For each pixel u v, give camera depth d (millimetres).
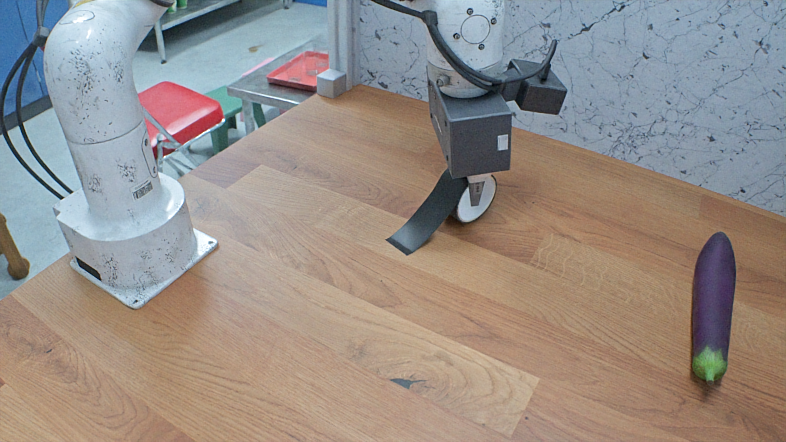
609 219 688
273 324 539
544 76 557
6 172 2343
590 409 468
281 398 472
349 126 857
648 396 478
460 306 565
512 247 640
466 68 510
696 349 486
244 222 663
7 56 2483
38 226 2035
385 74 946
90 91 438
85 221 537
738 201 733
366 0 882
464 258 623
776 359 508
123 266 537
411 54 897
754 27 604
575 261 623
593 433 449
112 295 557
